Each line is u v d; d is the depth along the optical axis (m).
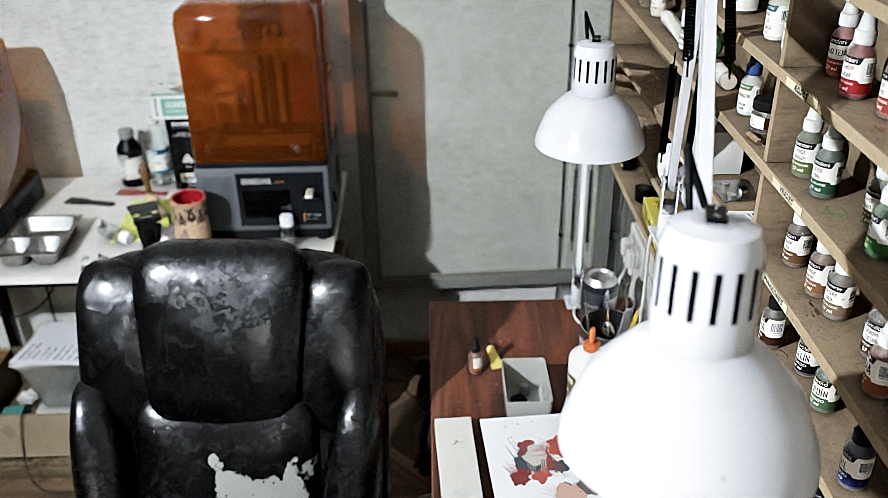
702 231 0.493
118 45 2.533
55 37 2.518
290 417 1.431
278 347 1.401
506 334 1.758
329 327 1.417
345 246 2.666
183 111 2.451
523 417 1.401
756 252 0.490
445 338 1.749
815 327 0.809
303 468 1.444
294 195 2.216
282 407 1.424
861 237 0.752
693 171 0.573
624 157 1.250
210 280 1.392
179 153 2.531
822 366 0.771
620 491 0.507
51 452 2.469
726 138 1.090
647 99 1.373
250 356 1.400
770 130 0.880
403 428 2.728
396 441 2.675
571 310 1.831
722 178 1.102
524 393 1.568
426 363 2.567
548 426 1.381
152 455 1.447
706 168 0.605
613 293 1.640
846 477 0.759
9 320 2.850
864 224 0.765
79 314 1.436
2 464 2.534
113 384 1.446
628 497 0.504
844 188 0.838
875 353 0.704
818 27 0.829
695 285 0.492
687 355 0.509
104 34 2.517
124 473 1.457
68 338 2.570
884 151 0.662
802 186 0.844
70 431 1.432
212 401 1.418
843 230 0.764
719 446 0.486
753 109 1.006
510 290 2.952
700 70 0.693
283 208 2.232
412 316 2.995
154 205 2.247
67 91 2.595
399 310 2.982
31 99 2.605
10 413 2.576
